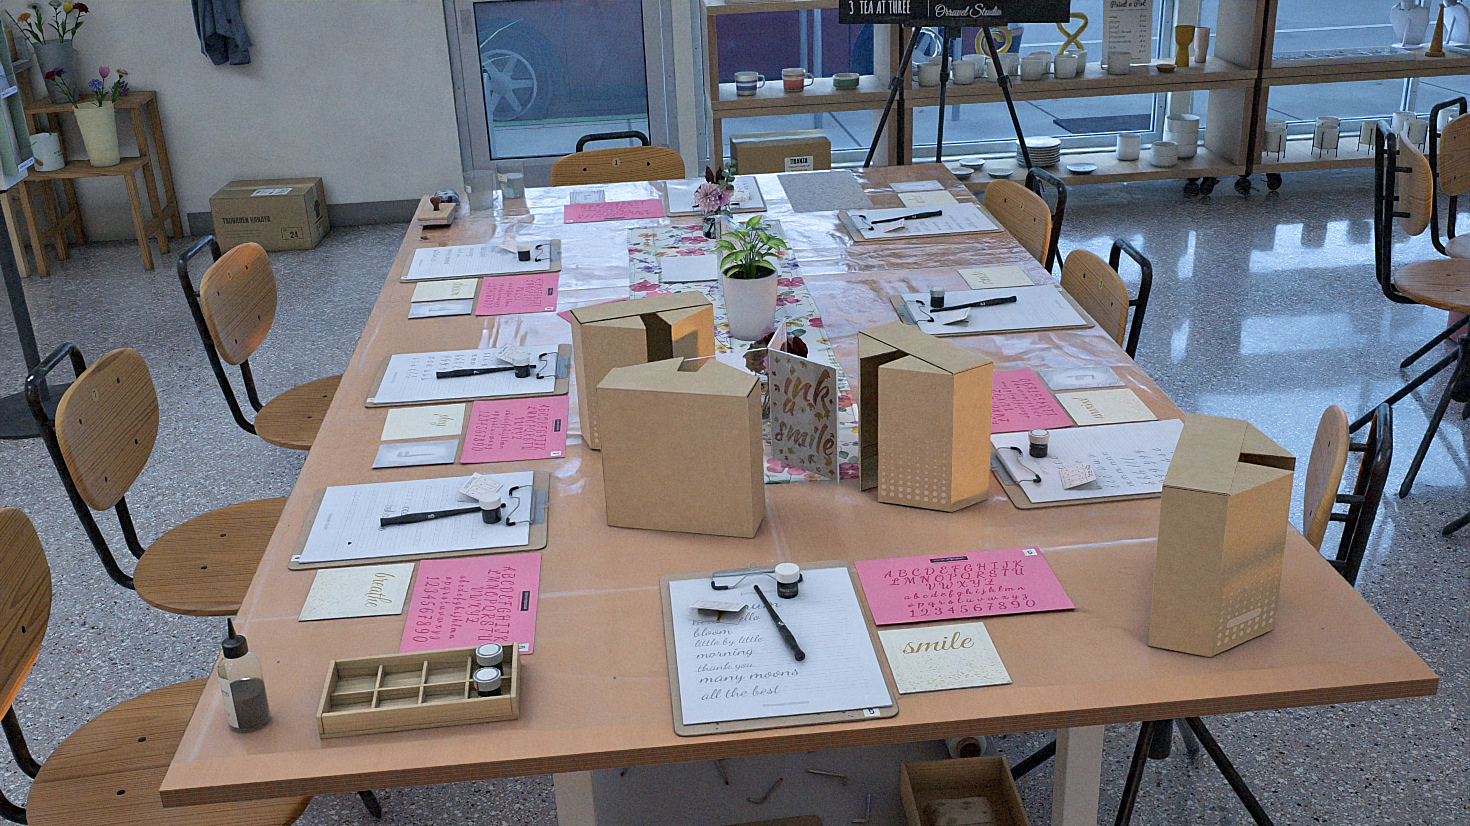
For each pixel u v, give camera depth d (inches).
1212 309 191.03
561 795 66.17
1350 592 67.77
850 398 91.80
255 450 160.97
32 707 115.61
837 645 64.92
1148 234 223.83
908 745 89.59
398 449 87.34
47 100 231.32
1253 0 229.48
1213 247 216.27
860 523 76.17
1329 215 229.44
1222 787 100.49
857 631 65.94
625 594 70.32
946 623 66.69
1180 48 236.79
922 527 75.48
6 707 73.51
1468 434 152.04
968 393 74.58
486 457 85.73
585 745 59.15
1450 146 153.71
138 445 100.10
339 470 85.00
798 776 87.20
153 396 102.68
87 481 90.73
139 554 101.65
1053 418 87.58
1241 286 199.19
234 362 118.14
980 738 87.15
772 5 221.66
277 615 69.81
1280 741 105.01
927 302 107.96
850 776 87.00
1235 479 61.29
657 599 69.76
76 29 227.17
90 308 210.92
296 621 69.22
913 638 65.47
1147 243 219.49
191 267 228.28
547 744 59.32
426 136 243.15
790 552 73.56
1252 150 239.26
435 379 97.39
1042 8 190.69
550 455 85.63
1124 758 103.91
